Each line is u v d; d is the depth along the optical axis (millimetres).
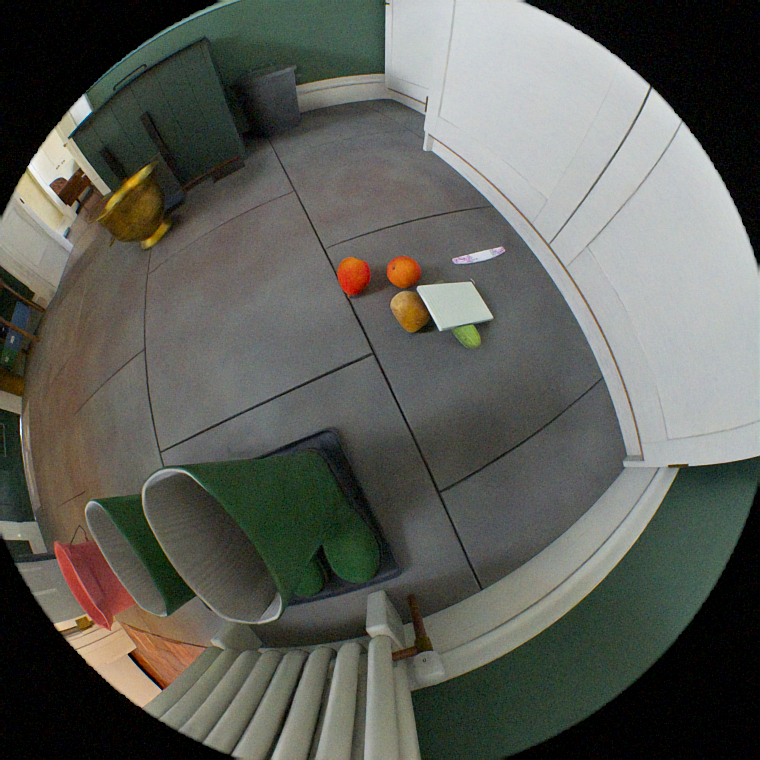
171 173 566
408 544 432
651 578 108
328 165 681
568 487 443
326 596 388
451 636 289
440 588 403
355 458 473
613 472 440
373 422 489
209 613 368
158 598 118
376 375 509
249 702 92
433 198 629
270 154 729
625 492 357
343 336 529
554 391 496
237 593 133
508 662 169
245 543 198
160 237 630
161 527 113
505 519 436
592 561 263
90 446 465
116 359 533
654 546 161
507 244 590
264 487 167
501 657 189
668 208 119
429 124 555
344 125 780
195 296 566
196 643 322
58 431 470
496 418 486
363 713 110
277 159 712
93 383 516
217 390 506
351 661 206
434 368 511
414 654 223
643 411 340
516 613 271
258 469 184
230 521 199
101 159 245
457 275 562
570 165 273
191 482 158
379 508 450
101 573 232
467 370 509
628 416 429
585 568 261
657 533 178
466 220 609
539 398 493
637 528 238
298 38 333
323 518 267
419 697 157
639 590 112
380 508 450
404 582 410
